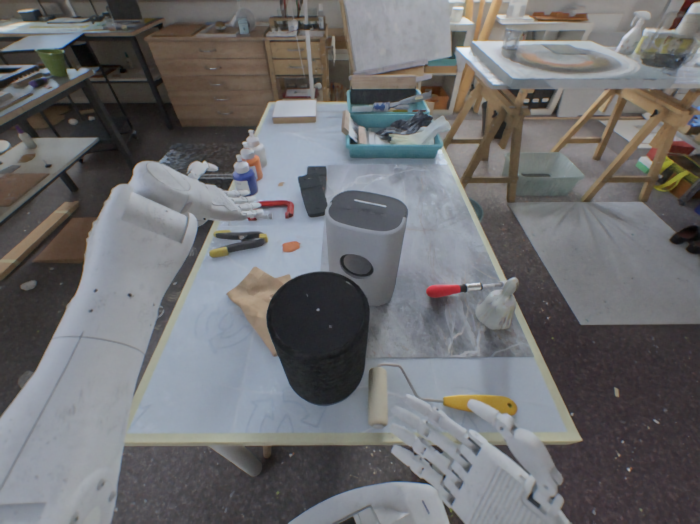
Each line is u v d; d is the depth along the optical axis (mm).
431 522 713
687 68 1765
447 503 320
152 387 588
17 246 1858
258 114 2979
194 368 613
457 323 680
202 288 753
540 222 2040
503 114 1812
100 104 1865
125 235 336
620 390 1288
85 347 279
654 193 2267
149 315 334
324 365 400
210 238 875
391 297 730
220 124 3081
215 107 2931
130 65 3031
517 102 1729
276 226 913
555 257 1817
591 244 1891
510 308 627
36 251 1875
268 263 809
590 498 1042
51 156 1833
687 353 1401
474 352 633
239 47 2577
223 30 2666
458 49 2083
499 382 592
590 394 1277
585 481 1074
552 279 1705
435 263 805
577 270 1745
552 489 256
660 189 2300
